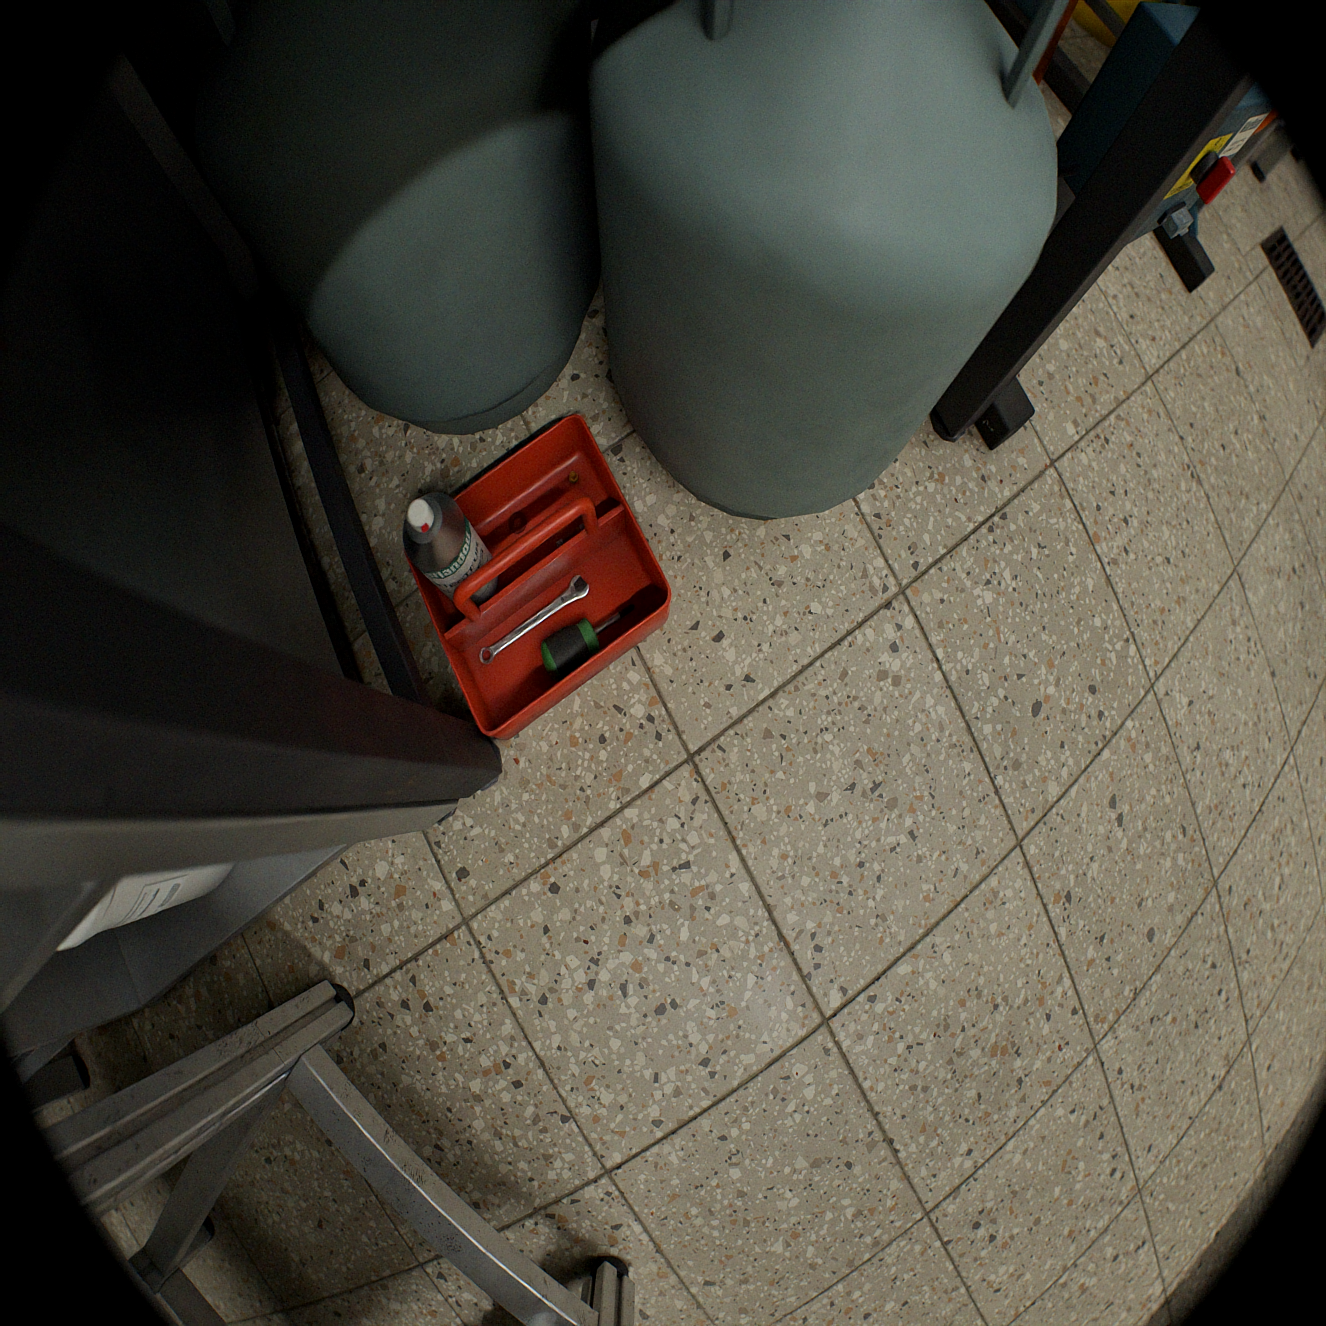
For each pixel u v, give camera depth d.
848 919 0.615
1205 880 0.631
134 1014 0.557
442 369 0.498
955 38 0.236
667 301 0.364
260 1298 0.516
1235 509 0.697
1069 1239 0.568
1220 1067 0.599
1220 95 0.203
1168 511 0.688
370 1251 0.543
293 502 0.643
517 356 0.533
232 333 0.532
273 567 0.457
